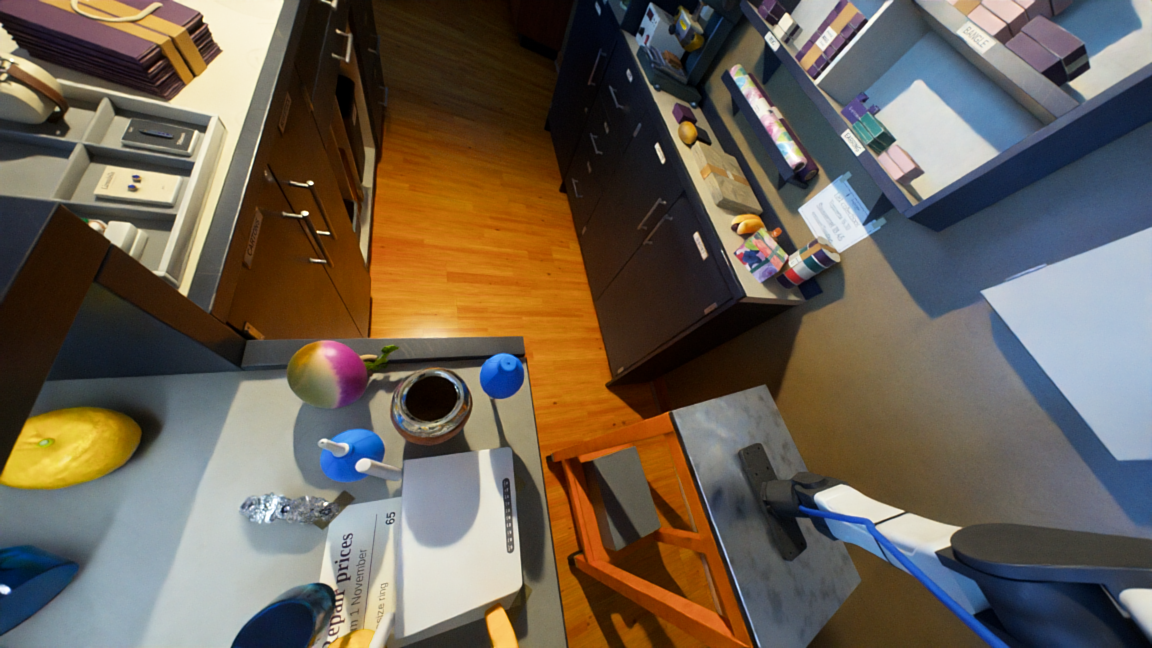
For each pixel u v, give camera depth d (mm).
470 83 2161
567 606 1093
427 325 1305
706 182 1019
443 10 2415
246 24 507
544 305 1614
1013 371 629
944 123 698
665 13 1274
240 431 328
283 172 532
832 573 568
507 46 2606
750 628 462
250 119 440
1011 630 226
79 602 247
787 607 497
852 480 884
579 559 1063
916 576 273
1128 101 445
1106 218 537
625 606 1173
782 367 1057
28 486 237
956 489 705
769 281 920
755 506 557
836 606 540
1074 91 555
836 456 919
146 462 292
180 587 271
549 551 405
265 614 242
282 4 561
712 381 1333
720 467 561
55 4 350
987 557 228
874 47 722
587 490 1085
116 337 254
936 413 730
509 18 2843
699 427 580
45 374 175
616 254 1424
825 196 922
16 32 337
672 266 1085
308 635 246
